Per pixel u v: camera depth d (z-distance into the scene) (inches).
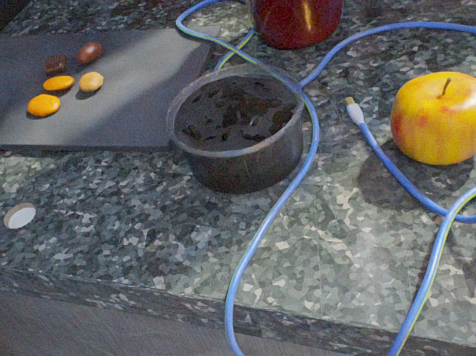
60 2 31.50
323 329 15.27
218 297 16.05
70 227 19.25
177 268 17.07
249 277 16.29
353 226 16.77
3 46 28.34
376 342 14.91
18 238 19.41
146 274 17.16
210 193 18.96
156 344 22.53
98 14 29.64
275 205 17.69
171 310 17.28
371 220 16.79
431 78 17.07
